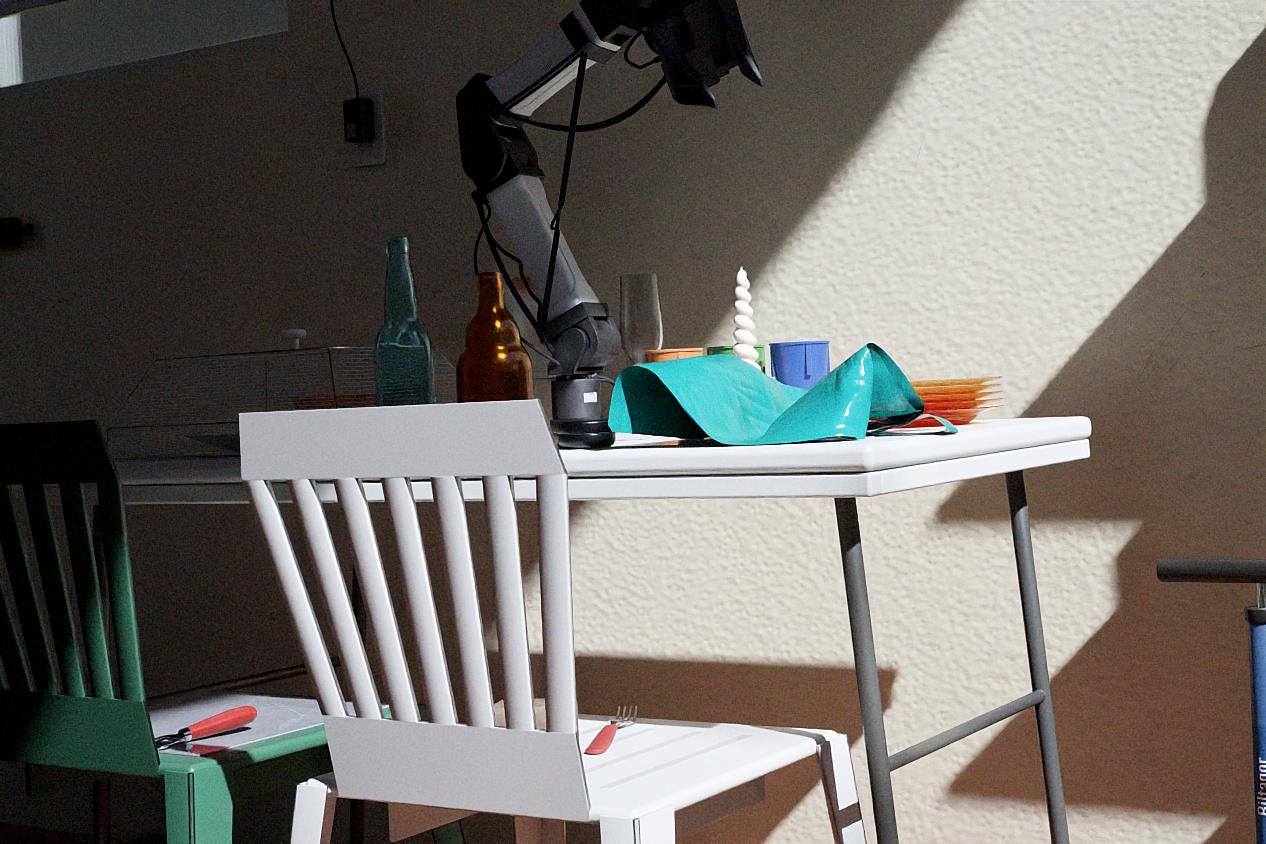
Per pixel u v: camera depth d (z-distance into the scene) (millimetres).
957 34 2551
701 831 2833
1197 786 2418
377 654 1786
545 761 1709
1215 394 2383
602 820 1688
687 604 2828
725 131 2755
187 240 3369
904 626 2635
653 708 2870
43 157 3570
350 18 3137
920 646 2623
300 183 3214
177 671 3434
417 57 3063
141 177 3426
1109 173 2445
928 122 2580
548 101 2925
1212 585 2396
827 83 2661
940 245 2579
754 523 2759
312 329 3214
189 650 3414
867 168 2634
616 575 2896
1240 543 2375
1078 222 2471
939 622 2606
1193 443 2402
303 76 3200
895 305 2620
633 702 2890
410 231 3087
